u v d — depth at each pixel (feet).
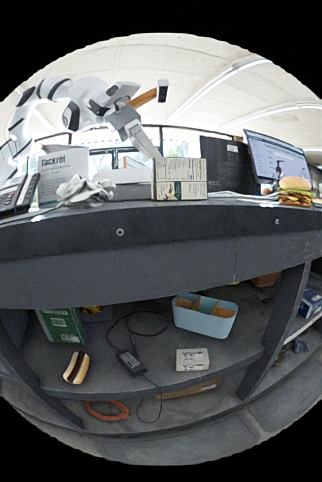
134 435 1.669
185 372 1.638
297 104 4.190
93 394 1.312
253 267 1.088
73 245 0.766
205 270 0.995
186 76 4.944
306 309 2.080
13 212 1.275
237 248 1.015
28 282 0.762
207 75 4.639
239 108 7.689
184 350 1.814
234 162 2.698
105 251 0.831
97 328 2.346
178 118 10.553
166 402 2.277
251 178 2.829
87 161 1.919
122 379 1.543
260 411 1.814
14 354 1.010
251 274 1.100
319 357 2.475
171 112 9.469
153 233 0.846
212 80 4.747
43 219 0.697
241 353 1.794
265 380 2.356
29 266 0.745
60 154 1.765
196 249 0.946
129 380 1.536
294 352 2.782
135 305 2.931
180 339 2.159
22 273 0.741
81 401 2.092
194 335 2.211
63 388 1.269
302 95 3.080
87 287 0.854
